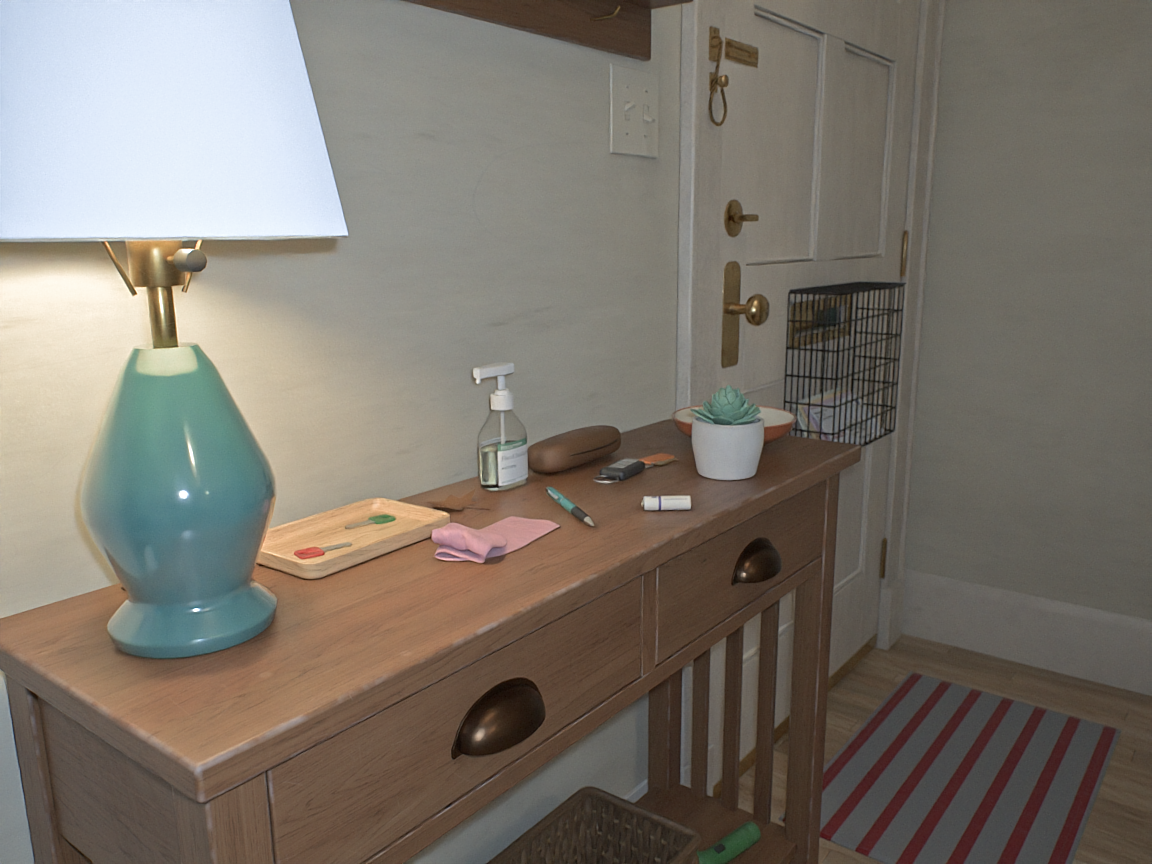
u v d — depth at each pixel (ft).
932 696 7.097
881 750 6.365
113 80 1.600
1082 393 7.056
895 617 7.976
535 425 3.917
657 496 3.065
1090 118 6.698
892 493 7.638
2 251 2.228
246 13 1.748
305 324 2.939
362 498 3.217
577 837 4.084
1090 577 7.257
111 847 2.090
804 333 6.048
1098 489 7.109
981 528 7.706
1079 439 7.127
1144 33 6.410
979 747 6.390
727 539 3.271
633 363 4.444
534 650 2.460
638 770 4.989
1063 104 6.787
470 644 2.134
